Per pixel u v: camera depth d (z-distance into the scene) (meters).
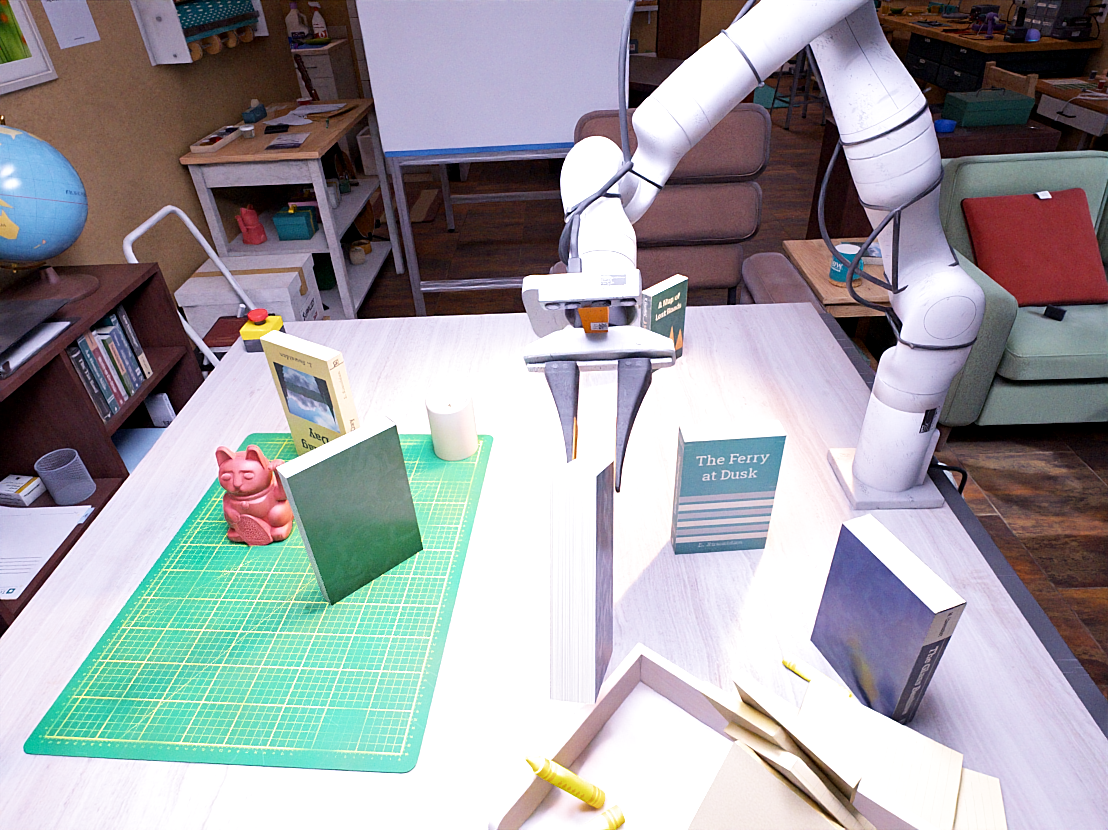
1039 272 2.244
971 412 2.202
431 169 5.284
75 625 0.905
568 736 0.632
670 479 1.088
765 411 1.227
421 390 1.338
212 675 0.830
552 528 0.525
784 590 0.898
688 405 1.254
